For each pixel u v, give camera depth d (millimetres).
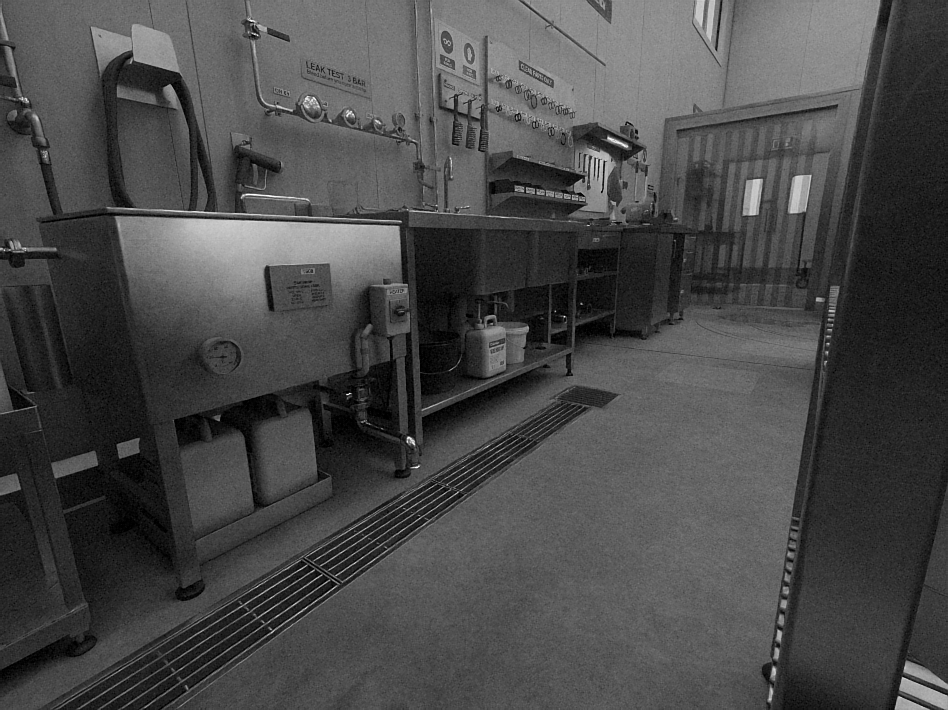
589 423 2069
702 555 1194
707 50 6800
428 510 1449
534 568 1152
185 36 1573
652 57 5073
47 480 864
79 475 1455
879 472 136
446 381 1947
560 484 1550
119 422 1562
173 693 865
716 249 8554
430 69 2479
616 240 3639
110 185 1419
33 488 980
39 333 887
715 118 5390
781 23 7423
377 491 1523
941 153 117
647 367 2978
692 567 1151
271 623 1011
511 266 2155
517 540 1261
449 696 833
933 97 116
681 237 4258
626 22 4408
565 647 929
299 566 1199
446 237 2028
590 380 2714
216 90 1667
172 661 917
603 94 4217
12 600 948
